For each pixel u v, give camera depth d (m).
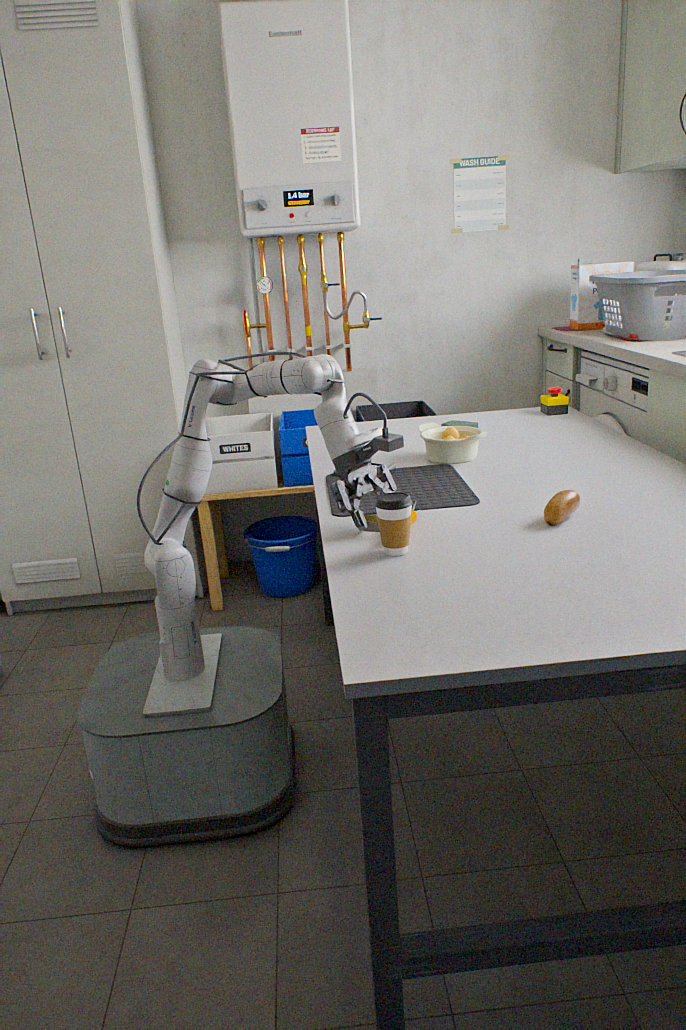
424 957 1.135
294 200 2.560
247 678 1.780
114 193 2.455
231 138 2.500
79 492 2.764
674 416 2.039
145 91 2.628
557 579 1.217
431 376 3.085
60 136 2.391
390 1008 1.163
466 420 2.391
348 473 1.463
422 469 1.875
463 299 2.996
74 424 2.684
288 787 1.772
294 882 1.568
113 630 2.734
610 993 1.291
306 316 2.890
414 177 2.839
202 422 1.658
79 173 2.429
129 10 2.455
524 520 1.488
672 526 1.403
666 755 1.870
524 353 3.082
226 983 1.358
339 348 3.022
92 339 2.596
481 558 1.321
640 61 2.603
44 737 2.125
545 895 1.494
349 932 1.443
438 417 2.463
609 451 1.928
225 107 2.719
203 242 2.859
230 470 2.663
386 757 1.015
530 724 2.029
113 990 1.360
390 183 2.840
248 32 2.401
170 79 2.678
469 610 1.134
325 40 2.423
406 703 0.990
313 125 2.499
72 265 2.515
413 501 1.639
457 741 1.980
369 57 2.701
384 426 1.377
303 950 1.412
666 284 2.287
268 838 1.693
